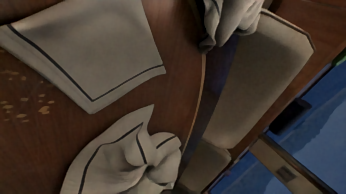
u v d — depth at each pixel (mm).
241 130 545
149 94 226
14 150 163
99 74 158
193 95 299
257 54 421
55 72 134
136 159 251
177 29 181
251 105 490
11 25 100
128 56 164
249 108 498
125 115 222
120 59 161
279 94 442
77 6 111
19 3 102
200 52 210
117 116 217
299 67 374
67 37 123
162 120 293
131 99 211
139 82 194
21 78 127
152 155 254
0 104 131
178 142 315
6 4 99
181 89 263
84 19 120
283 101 1592
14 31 102
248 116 510
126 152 240
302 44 337
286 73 392
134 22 142
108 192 244
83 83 155
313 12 1285
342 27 1189
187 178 1052
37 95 141
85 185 229
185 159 556
